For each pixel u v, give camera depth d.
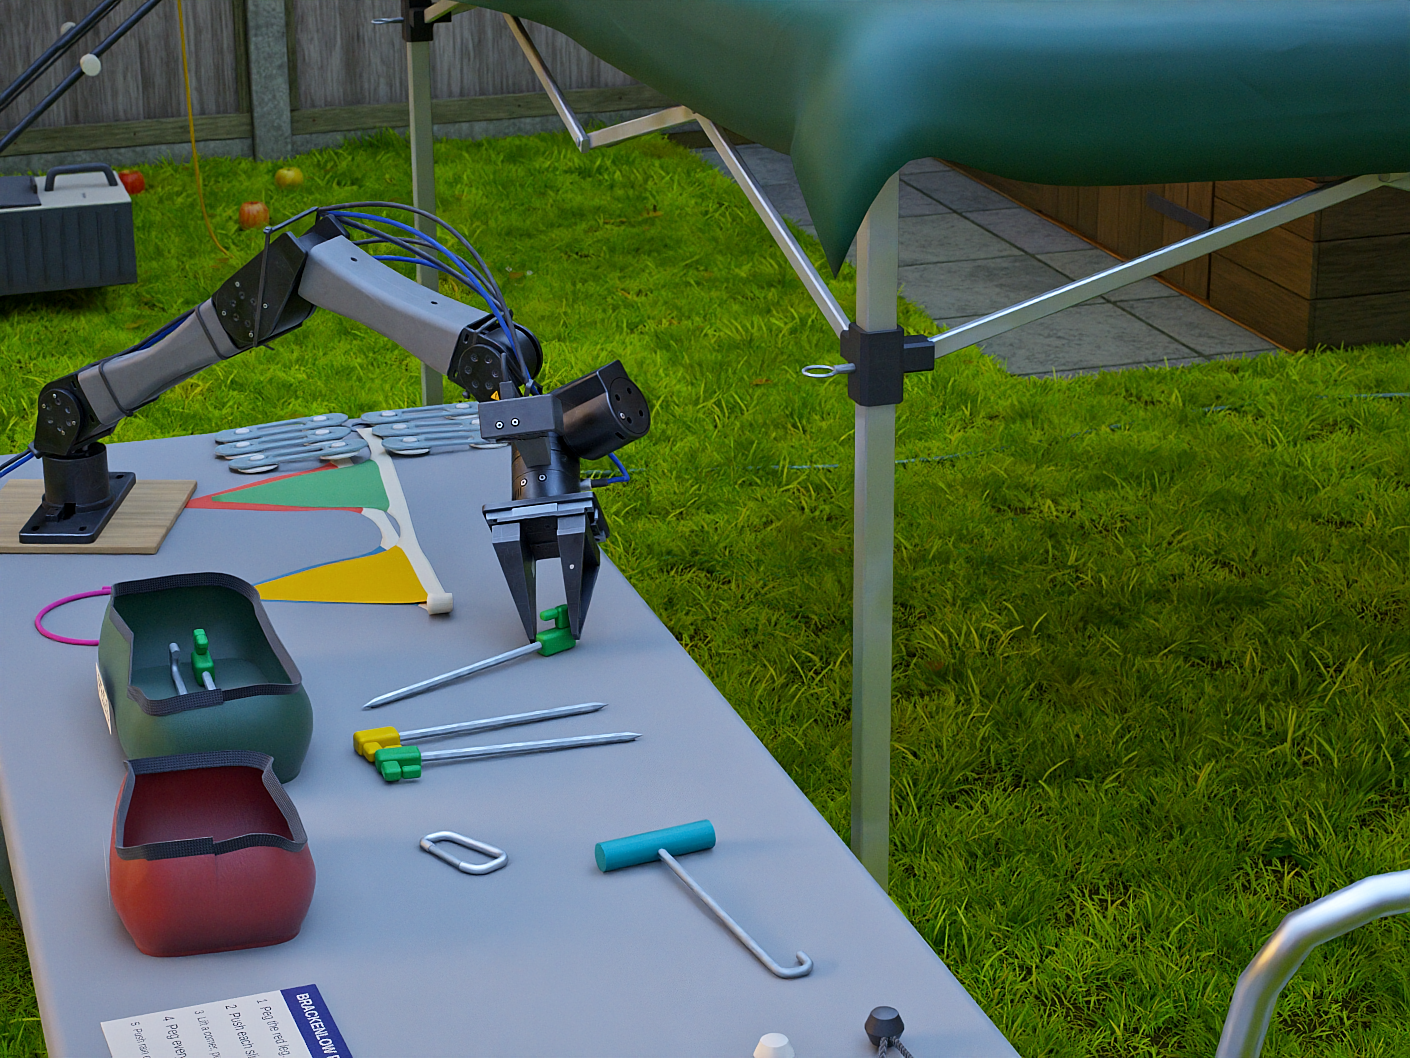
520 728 2.343
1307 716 4.119
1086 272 6.581
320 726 2.350
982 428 5.405
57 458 2.784
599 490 5.077
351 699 2.403
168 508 2.837
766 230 6.902
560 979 1.944
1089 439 5.340
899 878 3.657
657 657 2.484
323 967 1.962
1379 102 2.652
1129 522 4.929
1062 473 5.161
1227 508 4.985
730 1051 1.851
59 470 2.784
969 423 5.508
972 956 3.454
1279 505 4.988
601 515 2.510
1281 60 2.608
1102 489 5.105
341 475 2.954
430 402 4.611
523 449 2.497
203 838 1.953
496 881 2.083
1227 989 3.366
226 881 1.958
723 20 2.825
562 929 2.012
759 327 6.095
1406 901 1.610
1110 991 3.407
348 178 7.472
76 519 2.779
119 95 7.576
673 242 6.771
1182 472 5.145
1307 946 1.607
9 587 2.659
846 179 2.471
